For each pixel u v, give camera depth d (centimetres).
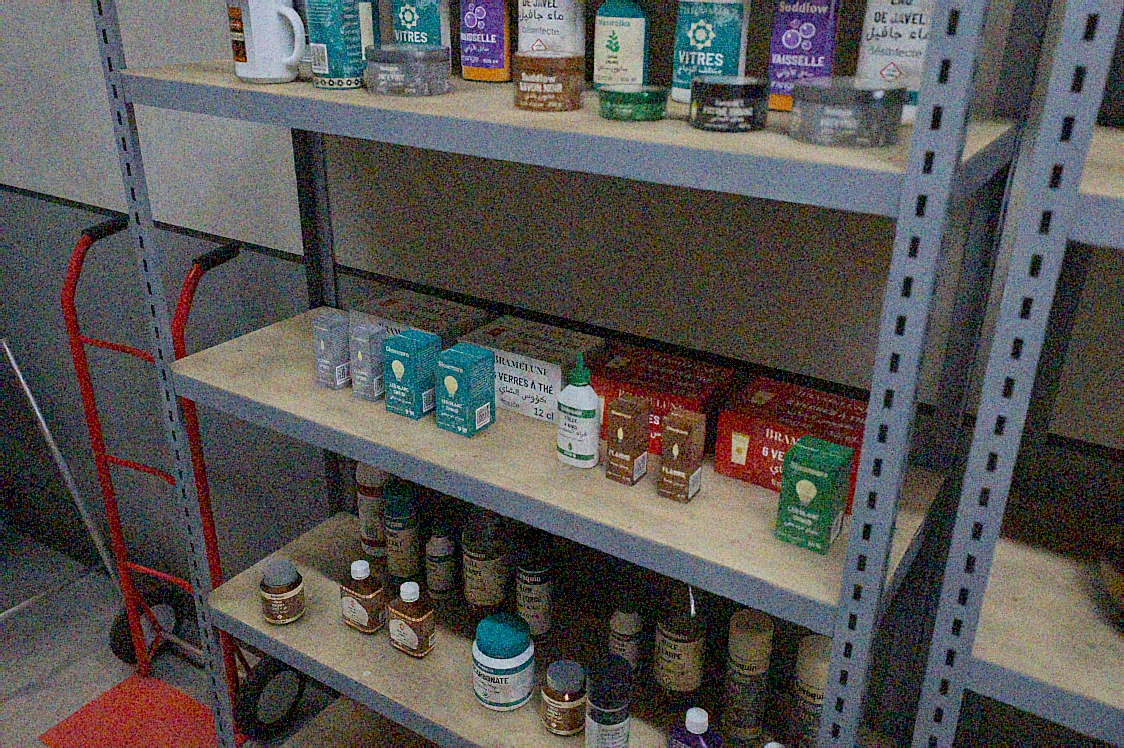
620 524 119.1
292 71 134.4
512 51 148.4
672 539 116.2
